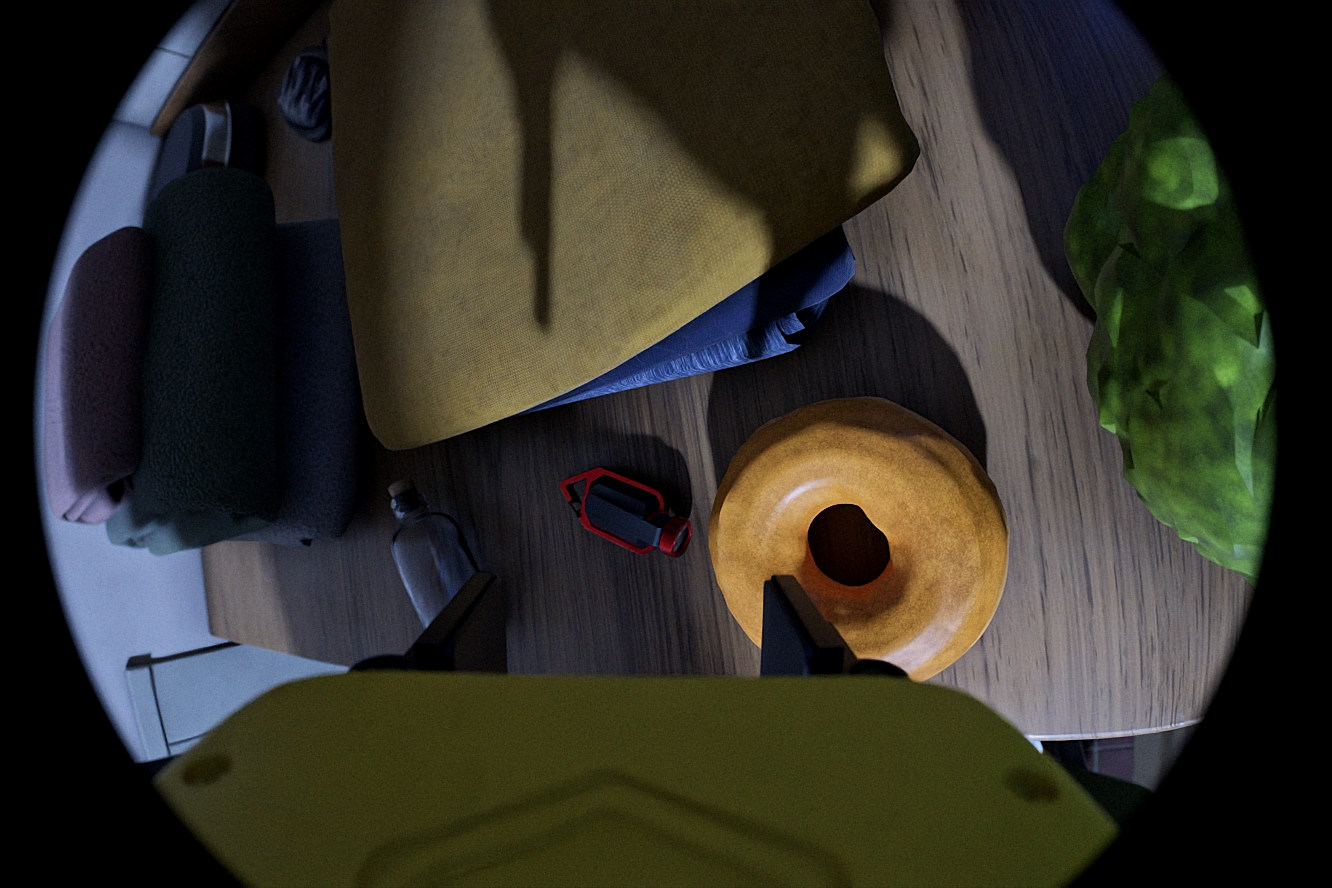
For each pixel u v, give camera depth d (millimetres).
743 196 158
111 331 272
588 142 200
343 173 284
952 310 189
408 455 346
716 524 198
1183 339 83
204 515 320
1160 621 152
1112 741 814
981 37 182
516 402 215
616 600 260
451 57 247
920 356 194
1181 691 146
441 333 234
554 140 210
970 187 185
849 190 146
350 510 352
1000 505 161
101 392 265
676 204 174
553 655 280
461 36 246
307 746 51
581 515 258
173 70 475
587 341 198
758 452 190
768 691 64
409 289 247
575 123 205
